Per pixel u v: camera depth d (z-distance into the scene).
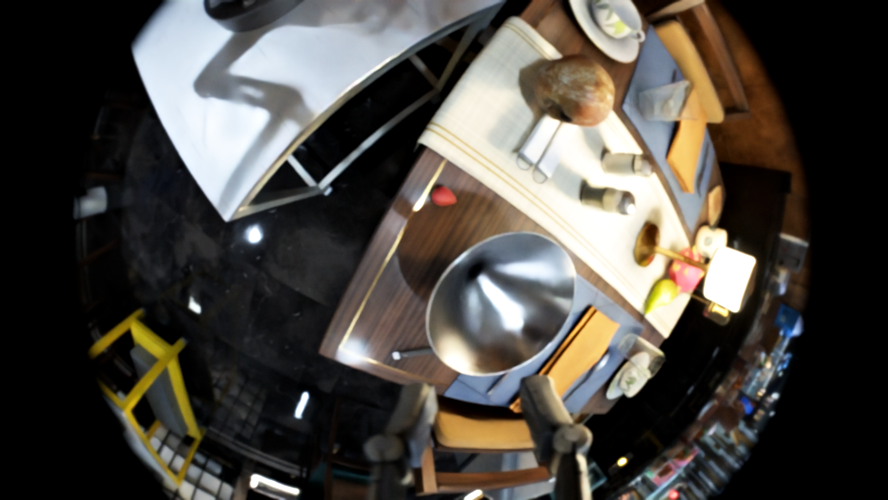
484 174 0.292
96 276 0.583
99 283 0.594
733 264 0.190
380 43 0.257
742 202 0.578
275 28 0.211
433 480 0.319
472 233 0.312
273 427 1.230
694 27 0.323
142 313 0.720
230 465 1.179
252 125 0.250
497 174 0.295
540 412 0.066
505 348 0.246
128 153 0.554
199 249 0.848
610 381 0.516
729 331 0.996
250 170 0.267
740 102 0.258
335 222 0.980
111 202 0.566
